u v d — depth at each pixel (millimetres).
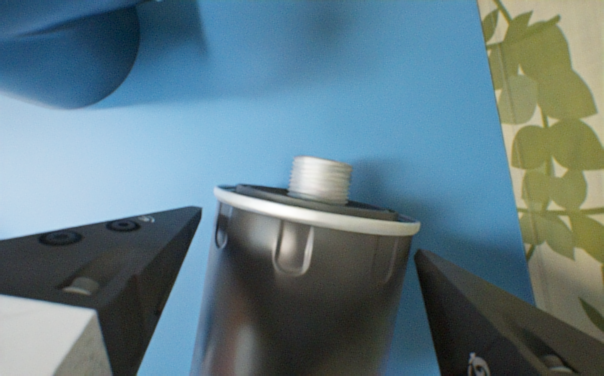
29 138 156
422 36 165
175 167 161
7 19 86
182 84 159
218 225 109
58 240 72
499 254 175
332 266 90
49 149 157
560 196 145
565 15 123
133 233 84
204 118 161
